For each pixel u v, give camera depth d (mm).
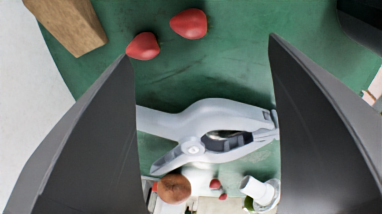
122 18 122
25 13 102
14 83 106
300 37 112
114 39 137
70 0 87
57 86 174
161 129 173
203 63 147
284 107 58
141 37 116
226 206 2295
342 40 100
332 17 90
